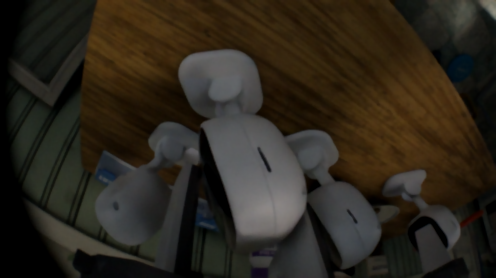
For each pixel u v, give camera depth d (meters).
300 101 0.193
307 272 0.096
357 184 0.289
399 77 0.176
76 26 0.423
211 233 0.402
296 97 0.190
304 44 0.159
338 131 0.218
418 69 0.170
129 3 0.133
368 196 0.316
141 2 0.133
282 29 0.151
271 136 0.110
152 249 0.312
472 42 1.006
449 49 1.049
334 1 0.138
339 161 0.251
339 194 0.162
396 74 0.174
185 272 0.060
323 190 0.170
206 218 0.308
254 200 0.088
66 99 0.343
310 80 0.179
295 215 0.098
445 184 0.314
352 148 0.236
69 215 0.245
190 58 0.160
